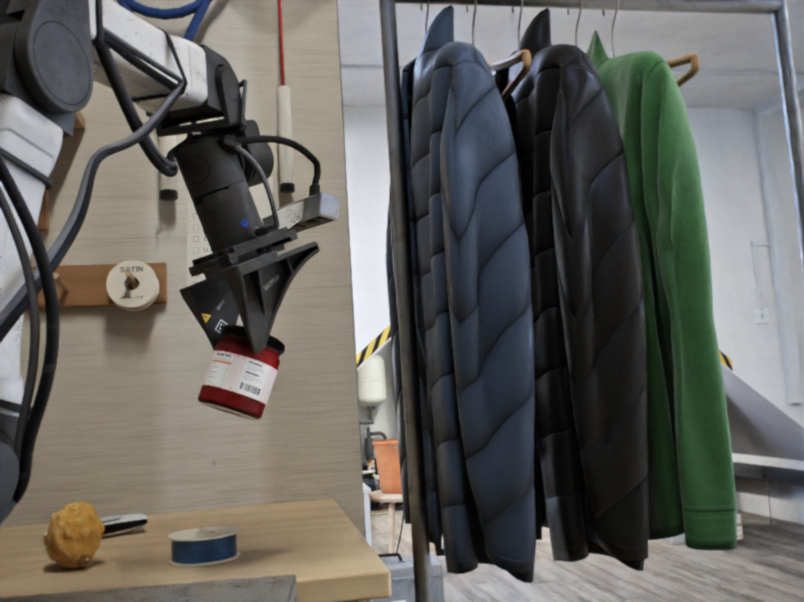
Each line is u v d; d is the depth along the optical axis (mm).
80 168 1379
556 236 978
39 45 504
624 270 945
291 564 849
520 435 905
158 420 1347
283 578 655
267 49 1468
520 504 902
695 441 954
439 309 1007
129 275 1277
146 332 1362
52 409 1319
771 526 4750
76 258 1358
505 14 3194
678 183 978
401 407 1300
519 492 902
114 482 1321
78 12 544
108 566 899
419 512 1096
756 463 5186
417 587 1087
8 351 480
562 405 1005
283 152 1366
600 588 3575
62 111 523
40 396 463
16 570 909
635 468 928
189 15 1450
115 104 1405
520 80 1028
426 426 1171
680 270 972
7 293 487
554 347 1017
